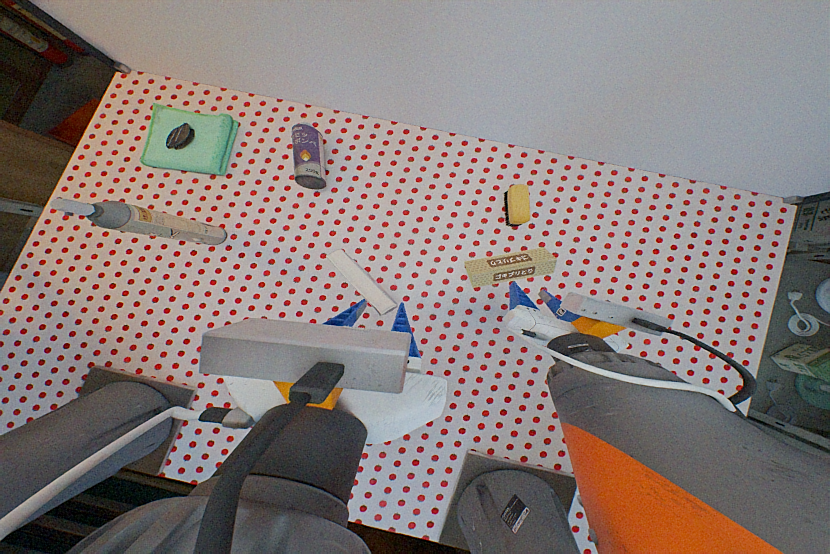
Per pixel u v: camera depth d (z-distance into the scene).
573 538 0.365
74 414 0.377
